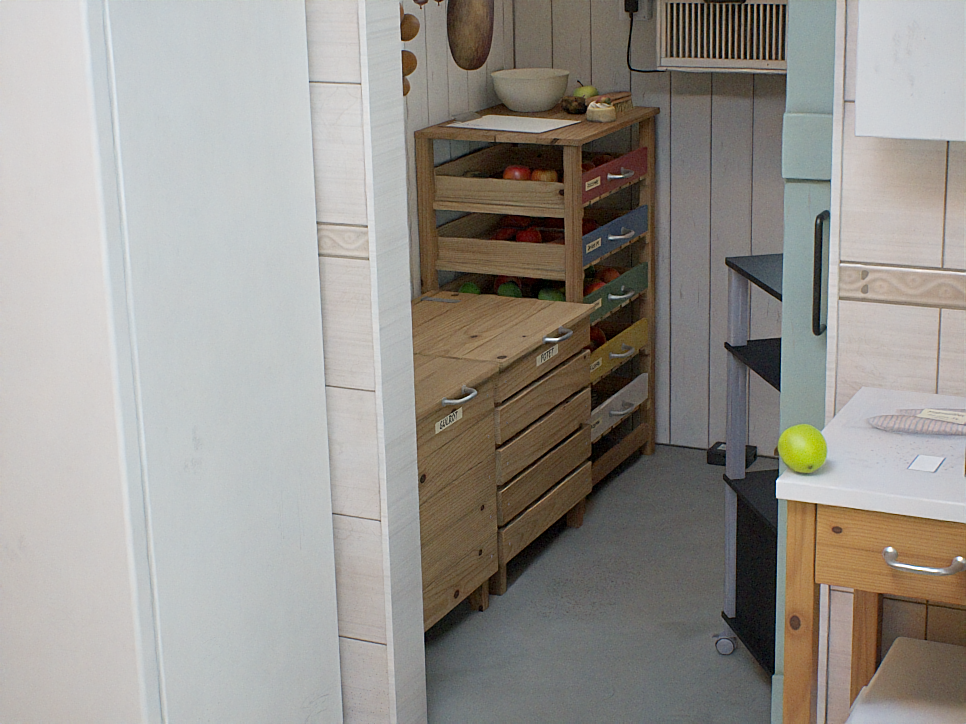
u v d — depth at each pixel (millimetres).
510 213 4693
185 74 2871
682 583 4367
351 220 3289
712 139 5054
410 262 4788
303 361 3289
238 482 3130
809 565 2557
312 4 3206
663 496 4950
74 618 2955
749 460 5153
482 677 3902
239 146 3031
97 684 2971
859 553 2511
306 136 3223
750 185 5040
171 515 2955
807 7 2977
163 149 2838
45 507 2918
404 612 3520
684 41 4834
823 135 3007
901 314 2887
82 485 2871
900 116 2674
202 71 2913
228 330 3055
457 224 4928
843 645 3084
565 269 4644
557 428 4490
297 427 3293
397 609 3492
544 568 4480
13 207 2783
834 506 2510
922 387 2904
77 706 3004
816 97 3010
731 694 3794
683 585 4356
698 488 5004
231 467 3105
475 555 4120
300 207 3228
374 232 3265
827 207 3051
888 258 2873
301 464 3319
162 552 2942
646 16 4994
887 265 2879
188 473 2988
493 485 4173
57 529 2919
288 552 3307
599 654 3998
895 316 2893
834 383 2960
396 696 3524
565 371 4501
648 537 4661
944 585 2469
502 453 4201
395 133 3298
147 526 2908
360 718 3583
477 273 5073
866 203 2865
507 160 5181
